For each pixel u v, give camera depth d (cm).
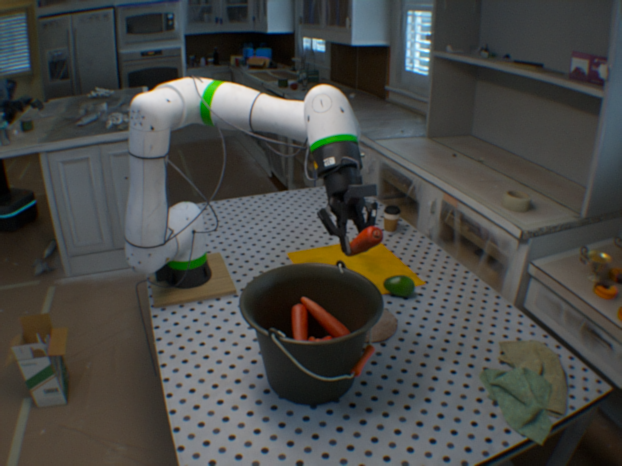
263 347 102.7
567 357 117.9
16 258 310.1
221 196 415.9
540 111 205.7
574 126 187.3
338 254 172.1
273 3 485.8
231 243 180.3
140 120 107.2
